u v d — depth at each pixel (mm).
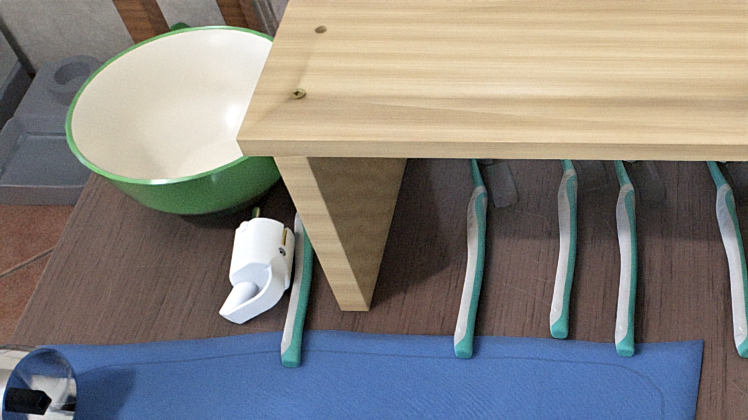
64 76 1879
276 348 651
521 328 657
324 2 615
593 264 685
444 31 598
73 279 689
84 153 660
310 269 677
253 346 652
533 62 580
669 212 709
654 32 592
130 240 707
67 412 622
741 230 698
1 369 569
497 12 606
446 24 601
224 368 643
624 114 555
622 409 619
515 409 620
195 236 707
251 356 647
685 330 653
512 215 711
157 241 706
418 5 612
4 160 1819
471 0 613
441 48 589
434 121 556
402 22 603
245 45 723
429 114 559
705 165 733
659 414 617
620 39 590
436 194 724
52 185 1743
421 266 687
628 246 676
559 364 639
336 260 628
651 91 565
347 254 626
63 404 623
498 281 679
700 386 629
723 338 648
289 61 586
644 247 692
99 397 633
